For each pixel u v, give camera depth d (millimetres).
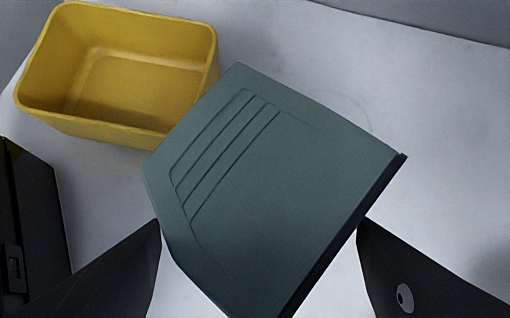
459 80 318
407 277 92
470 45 329
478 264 270
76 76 327
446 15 379
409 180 292
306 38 340
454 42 331
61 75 313
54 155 313
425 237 277
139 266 106
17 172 252
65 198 300
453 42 331
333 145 116
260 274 106
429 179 291
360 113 313
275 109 122
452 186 289
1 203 229
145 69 332
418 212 283
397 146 301
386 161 112
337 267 273
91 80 330
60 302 83
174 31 302
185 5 358
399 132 305
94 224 292
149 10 358
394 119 309
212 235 111
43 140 317
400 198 288
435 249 274
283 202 112
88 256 284
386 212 284
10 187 244
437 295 83
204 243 111
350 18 344
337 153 115
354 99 317
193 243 110
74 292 86
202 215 114
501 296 263
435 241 276
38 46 288
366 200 109
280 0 355
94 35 329
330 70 328
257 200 113
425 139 302
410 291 91
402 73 323
